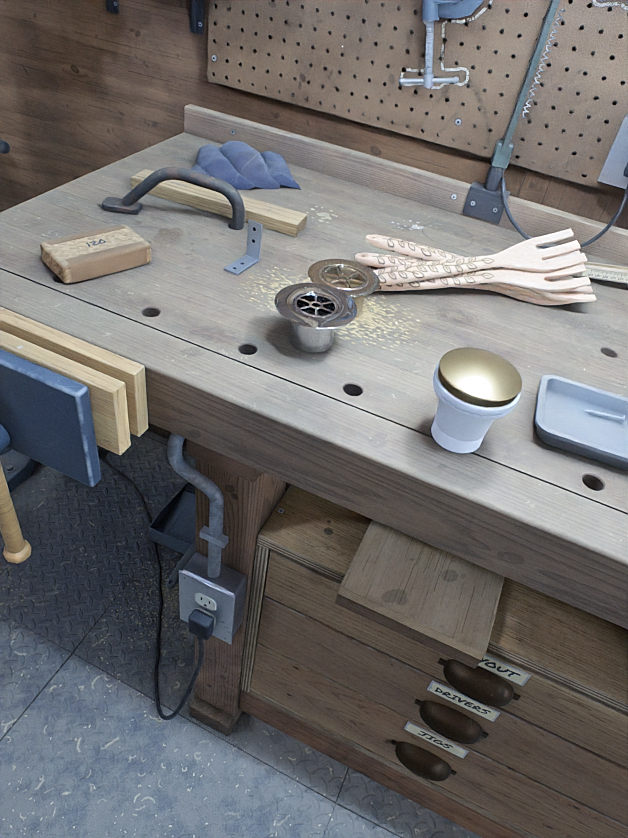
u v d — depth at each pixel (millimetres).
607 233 907
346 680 911
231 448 621
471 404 513
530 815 921
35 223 783
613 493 553
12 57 1226
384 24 901
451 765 931
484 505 526
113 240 723
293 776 1146
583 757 776
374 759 1040
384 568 752
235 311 692
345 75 965
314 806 1113
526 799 898
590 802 831
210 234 821
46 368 589
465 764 911
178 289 710
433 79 883
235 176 934
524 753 827
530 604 762
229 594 815
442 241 899
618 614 534
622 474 574
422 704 852
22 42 1197
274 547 787
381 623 736
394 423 586
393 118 973
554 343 730
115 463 1658
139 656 1277
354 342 677
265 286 740
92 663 1253
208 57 1038
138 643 1297
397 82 940
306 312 664
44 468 1614
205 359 620
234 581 833
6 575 1373
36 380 576
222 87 1084
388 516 583
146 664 1266
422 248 775
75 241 710
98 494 1574
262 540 790
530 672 721
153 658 1278
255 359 631
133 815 1065
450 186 962
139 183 818
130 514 1541
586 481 575
